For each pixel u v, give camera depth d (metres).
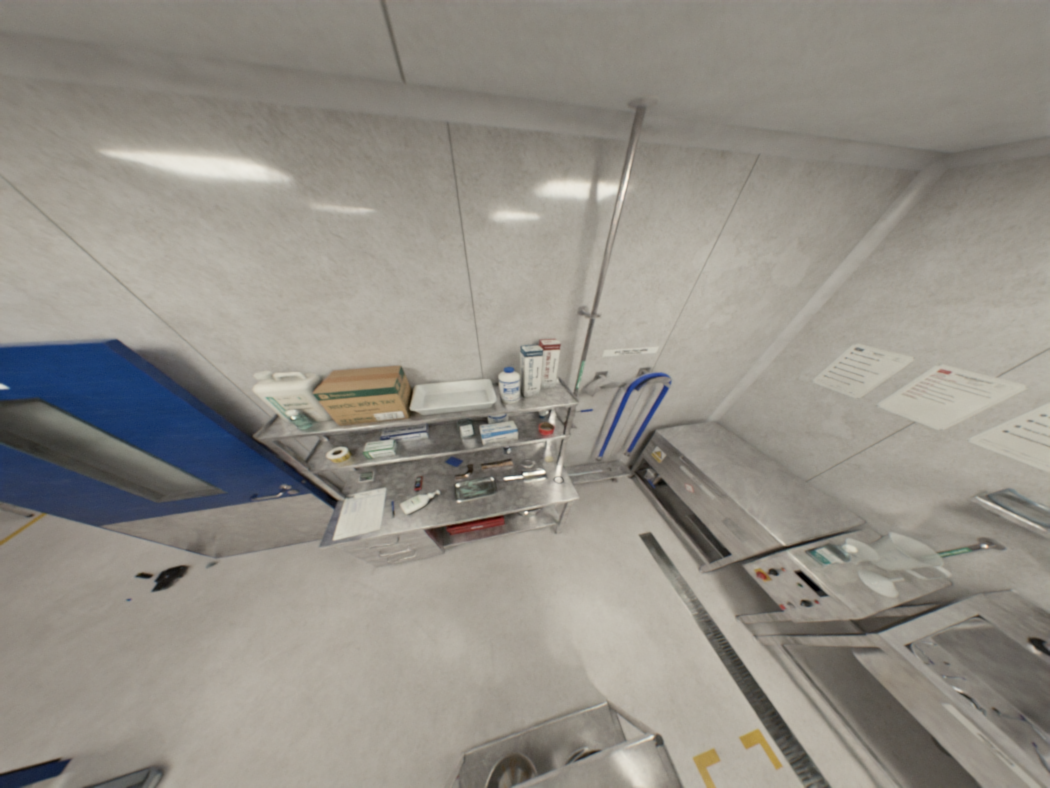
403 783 1.102
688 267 1.135
